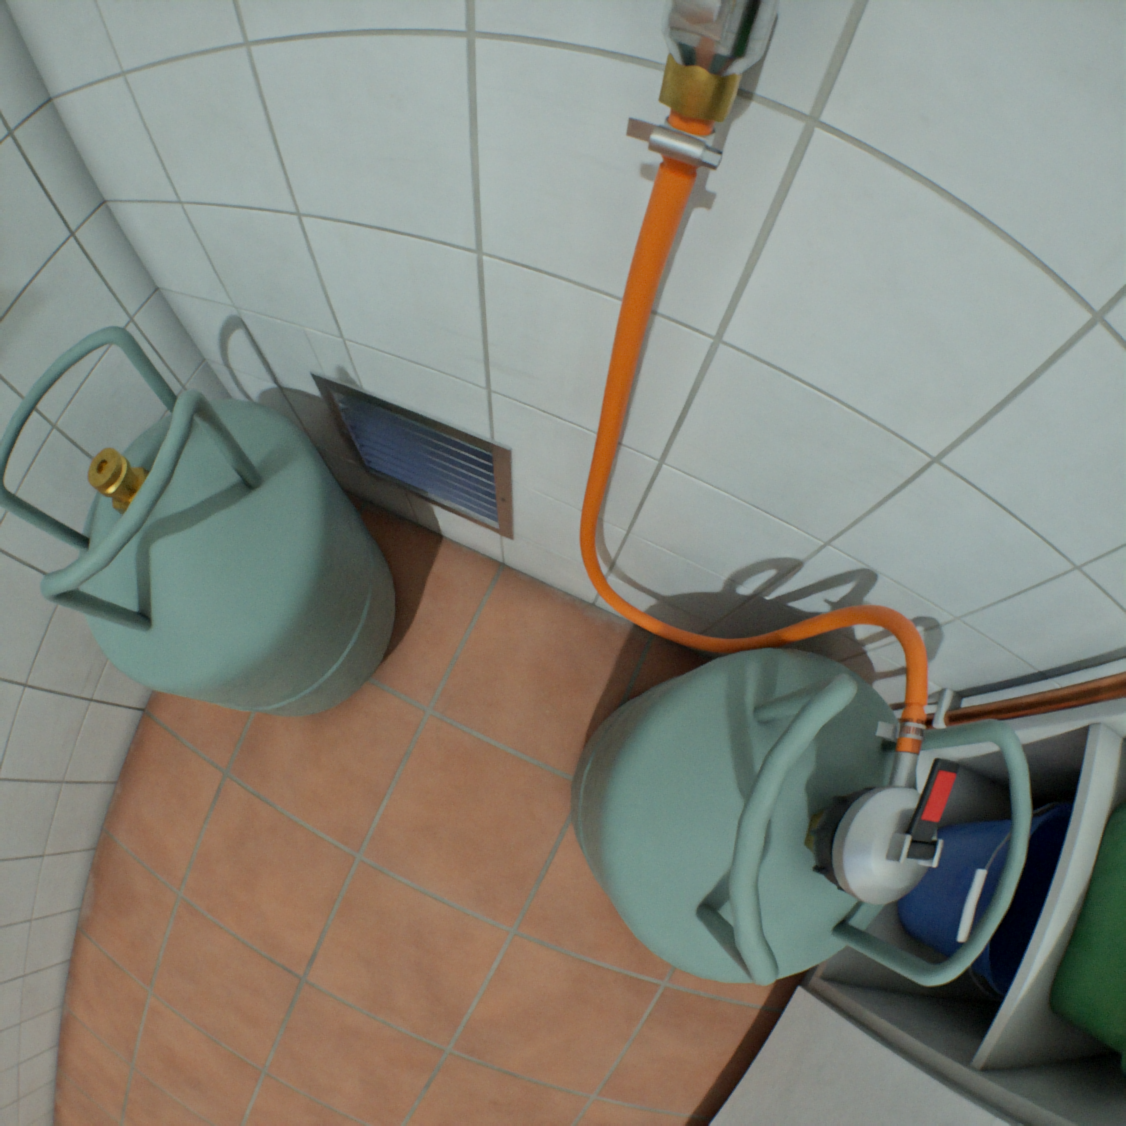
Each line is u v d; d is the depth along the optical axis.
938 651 0.484
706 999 0.700
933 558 0.365
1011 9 0.056
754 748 0.379
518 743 0.804
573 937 0.726
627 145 0.198
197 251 0.387
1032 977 0.300
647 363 0.338
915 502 0.325
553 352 0.367
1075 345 0.159
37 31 0.111
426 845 0.753
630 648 0.852
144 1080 0.544
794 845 0.335
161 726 0.766
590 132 0.197
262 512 0.425
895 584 0.424
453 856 0.752
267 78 0.195
